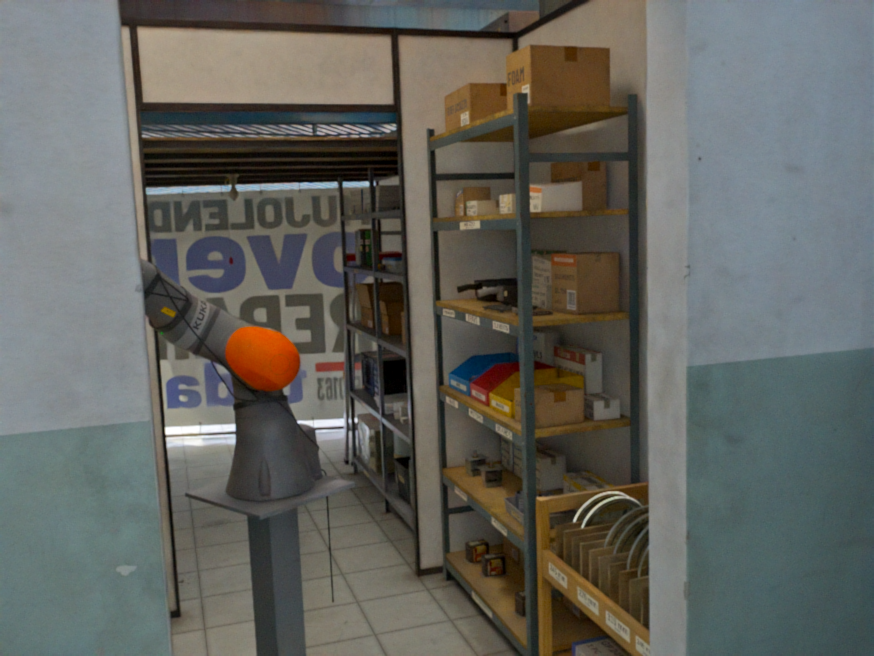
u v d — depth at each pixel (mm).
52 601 1415
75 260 1367
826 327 1859
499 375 3522
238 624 3515
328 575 3979
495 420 3126
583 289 2959
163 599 1473
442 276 3808
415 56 3657
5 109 1312
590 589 2497
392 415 4763
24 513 1386
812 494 1900
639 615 2334
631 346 2950
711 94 1702
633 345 2952
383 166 5339
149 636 1472
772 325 1813
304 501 2230
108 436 1414
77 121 1345
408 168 3703
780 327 1820
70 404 1389
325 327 6717
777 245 1794
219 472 5761
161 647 1481
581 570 2596
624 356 3114
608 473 3298
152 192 7450
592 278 2966
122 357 1407
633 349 2954
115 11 1345
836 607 1960
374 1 6971
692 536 1810
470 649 3238
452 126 3517
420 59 3665
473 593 3517
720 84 1706
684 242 1730
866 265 1875
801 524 1900
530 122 3046
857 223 1854
